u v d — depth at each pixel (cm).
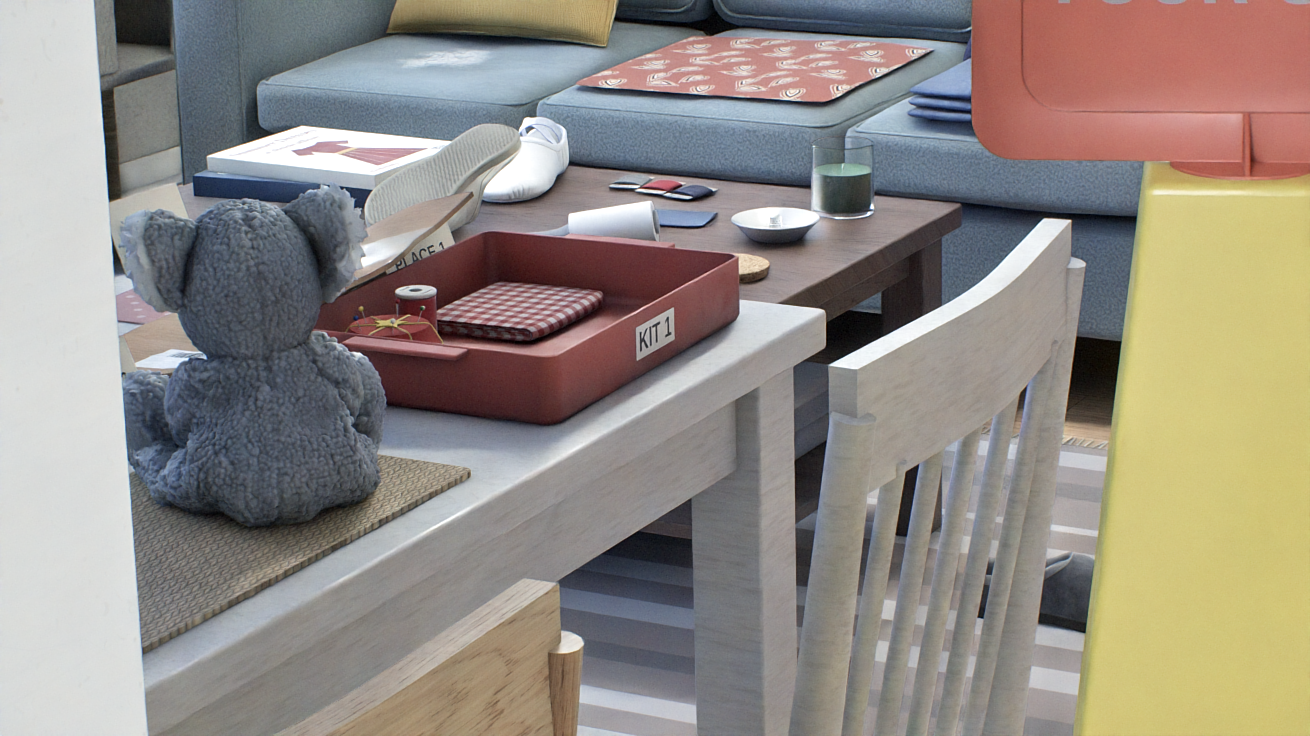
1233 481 146.8
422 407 217.4
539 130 419.7
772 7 525.9
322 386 194.4
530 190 410.7
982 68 148.8
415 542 192.2
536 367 212.3
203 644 176.0
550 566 215.4
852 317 517.9
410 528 194.1
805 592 393.4
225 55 510.3
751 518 239.4
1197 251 145.1
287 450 191.5
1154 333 146.1
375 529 194.1
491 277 247.1
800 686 181.2
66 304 67.0
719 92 475.9
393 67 508.7
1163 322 146.0
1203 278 145.3
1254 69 147.2
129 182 611.9
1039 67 148.6
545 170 414.3
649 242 241.8
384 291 233.4
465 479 202.9
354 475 194.0
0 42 64.2
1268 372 145.7
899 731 350.4
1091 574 377.6
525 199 411.4
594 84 484.3
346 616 186.3
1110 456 153.5
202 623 179.2
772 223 388.5
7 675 66.7
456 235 394.8
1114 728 149.8
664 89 479.3
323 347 195.7
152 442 201.2
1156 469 147.3
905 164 455.8
